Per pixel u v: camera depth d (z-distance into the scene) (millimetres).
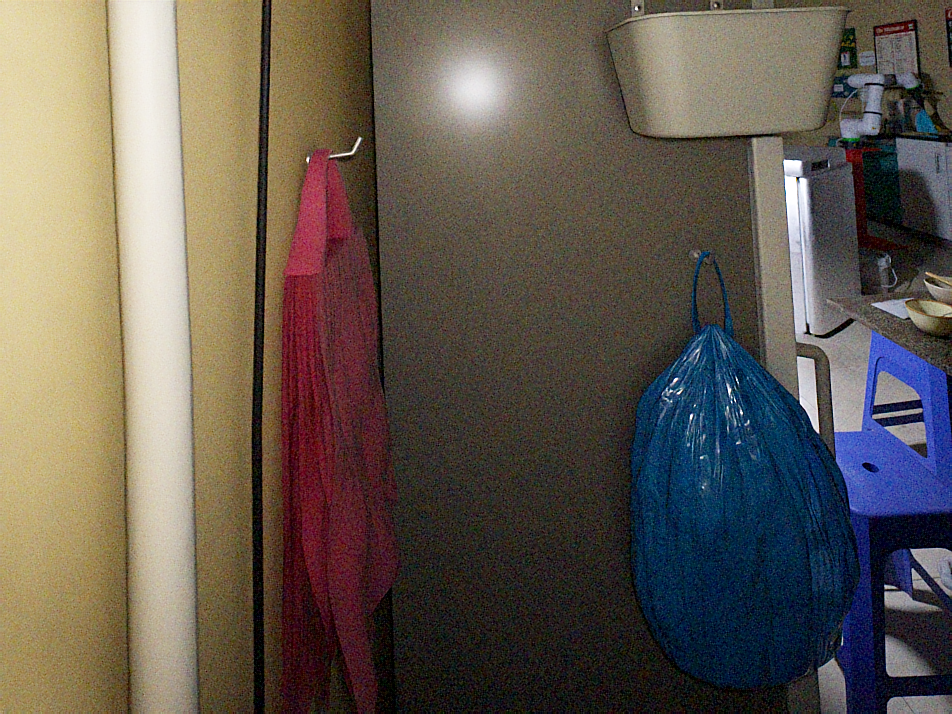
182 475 215
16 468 168
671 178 664
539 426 640
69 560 187
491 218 647
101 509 204
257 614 316
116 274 218
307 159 477
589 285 651
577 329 648
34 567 173
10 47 172
